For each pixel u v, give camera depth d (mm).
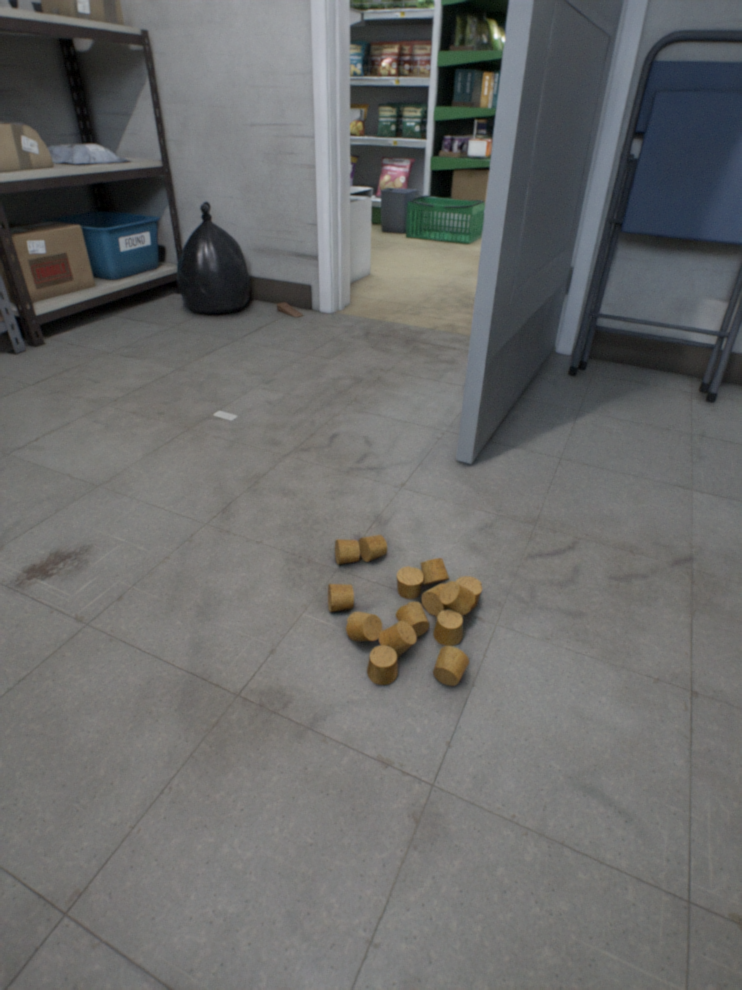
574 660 882
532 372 1740
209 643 894
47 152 1884
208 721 781
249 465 1335
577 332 1954
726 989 546
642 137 1605
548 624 943
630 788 714
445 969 558
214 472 1307
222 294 2176
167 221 2453
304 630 921
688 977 555
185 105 2149
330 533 1131
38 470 1297
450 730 778
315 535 1125
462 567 1057
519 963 563
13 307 1923
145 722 777
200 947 569
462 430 1312
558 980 552
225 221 2330
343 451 1399
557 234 1519
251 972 553
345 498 1233
